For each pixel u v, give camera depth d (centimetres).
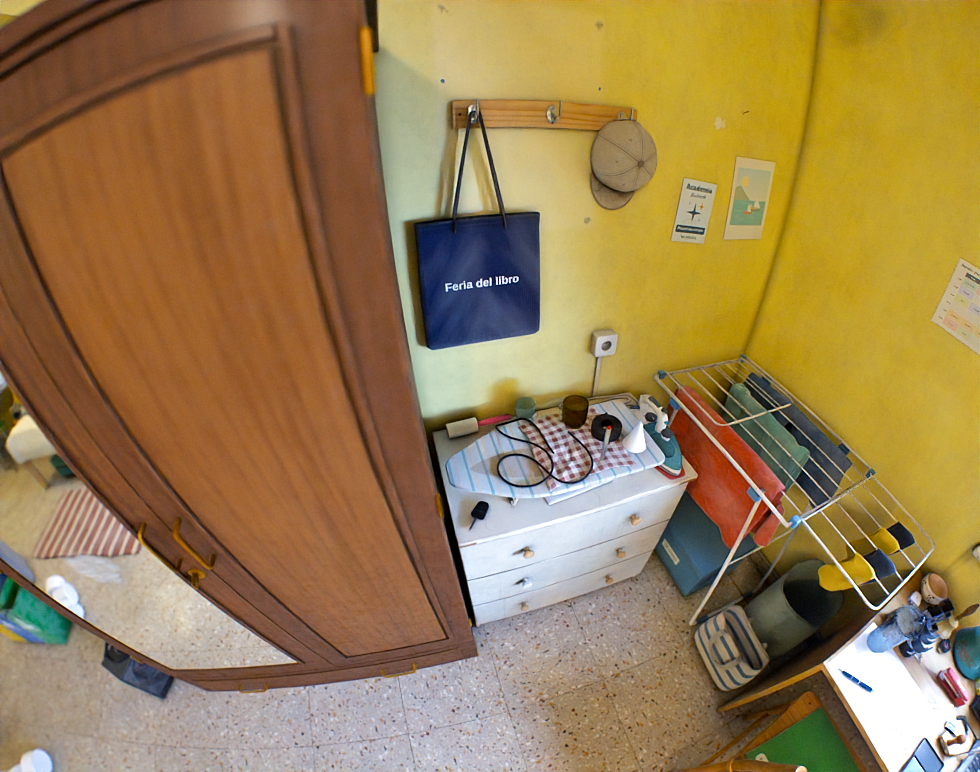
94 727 83.5
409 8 57.8
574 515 105.2
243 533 56.9
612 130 81.5
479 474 103.8
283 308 37.9
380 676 131.8
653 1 65.3
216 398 41.3
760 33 72.9
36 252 22.5
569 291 115.4
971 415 65.1
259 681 105.8
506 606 139.0
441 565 79.7
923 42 43.9
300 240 34.3
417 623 96.5
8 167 16.2
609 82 78.6
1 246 19.9
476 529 101.8
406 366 49.0
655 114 86.3
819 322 116.4
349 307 40.7
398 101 71.0
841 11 60.8
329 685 126.4
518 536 106.5
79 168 20.7
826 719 72.9
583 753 108.0
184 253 30.5
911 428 85.8
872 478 101.9
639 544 137.7
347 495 58.0
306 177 30.5
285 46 22.4
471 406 132.5
